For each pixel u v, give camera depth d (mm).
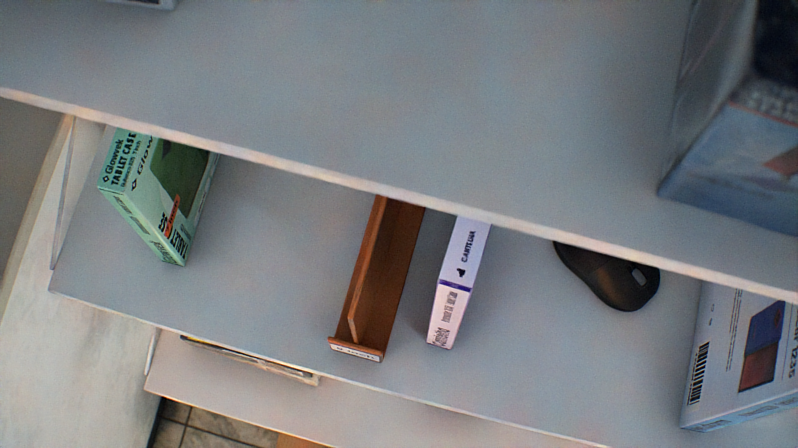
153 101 424
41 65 429
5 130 944
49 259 1025
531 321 807
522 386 791
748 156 353
